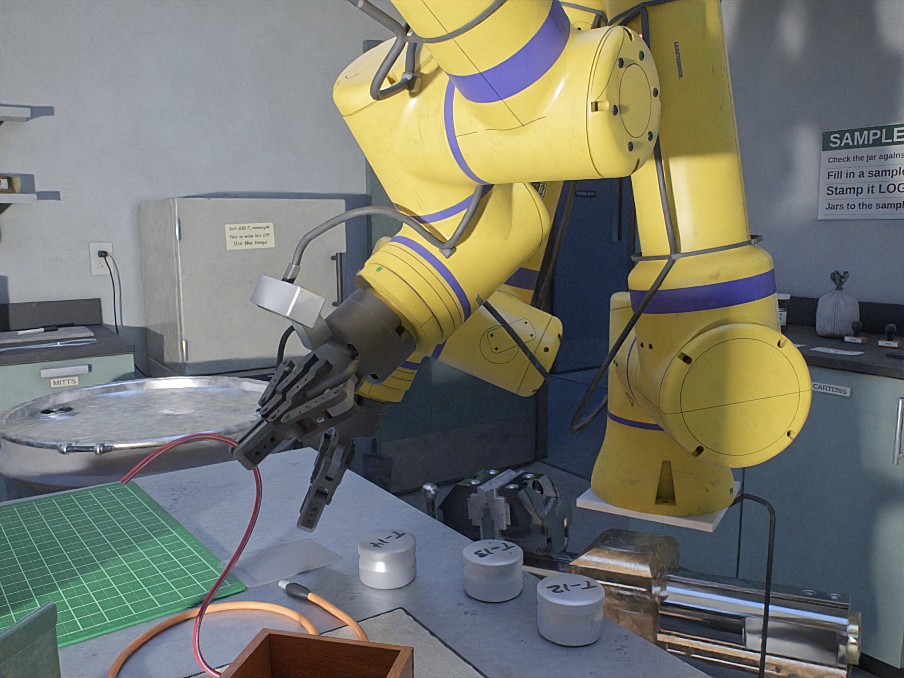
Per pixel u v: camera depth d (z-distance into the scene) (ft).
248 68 10.014
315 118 10.632
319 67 10.571
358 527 3.221
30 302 8.836
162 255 8.517
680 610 5.839
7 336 8.015
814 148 8.351
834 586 6.685
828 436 6.617
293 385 2.071
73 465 4.508
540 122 1.617
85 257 9.176
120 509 3.405
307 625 2.376
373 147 1.946
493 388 12.286
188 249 8.028
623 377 3.200
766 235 8.954
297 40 10.344
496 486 6.672
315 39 10.487
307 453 4.295
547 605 2.288
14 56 8.486
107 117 9.120
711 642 5.750
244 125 10.079
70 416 5.421
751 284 2.513
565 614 2.255
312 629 2.342
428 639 2.326
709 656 5.717
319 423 1.944
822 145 8.256
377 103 1.834
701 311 2.524
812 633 5.331
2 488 7.204
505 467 12.639
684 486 3.201
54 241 8.960
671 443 3.224
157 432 4.990
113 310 9.433
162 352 8.946
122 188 9.318
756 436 2.554
